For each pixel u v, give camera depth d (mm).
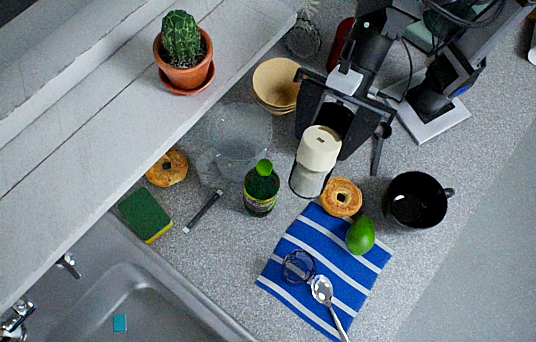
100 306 923
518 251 1873
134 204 870
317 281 858
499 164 995
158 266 859
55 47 688
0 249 620
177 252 874
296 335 833
